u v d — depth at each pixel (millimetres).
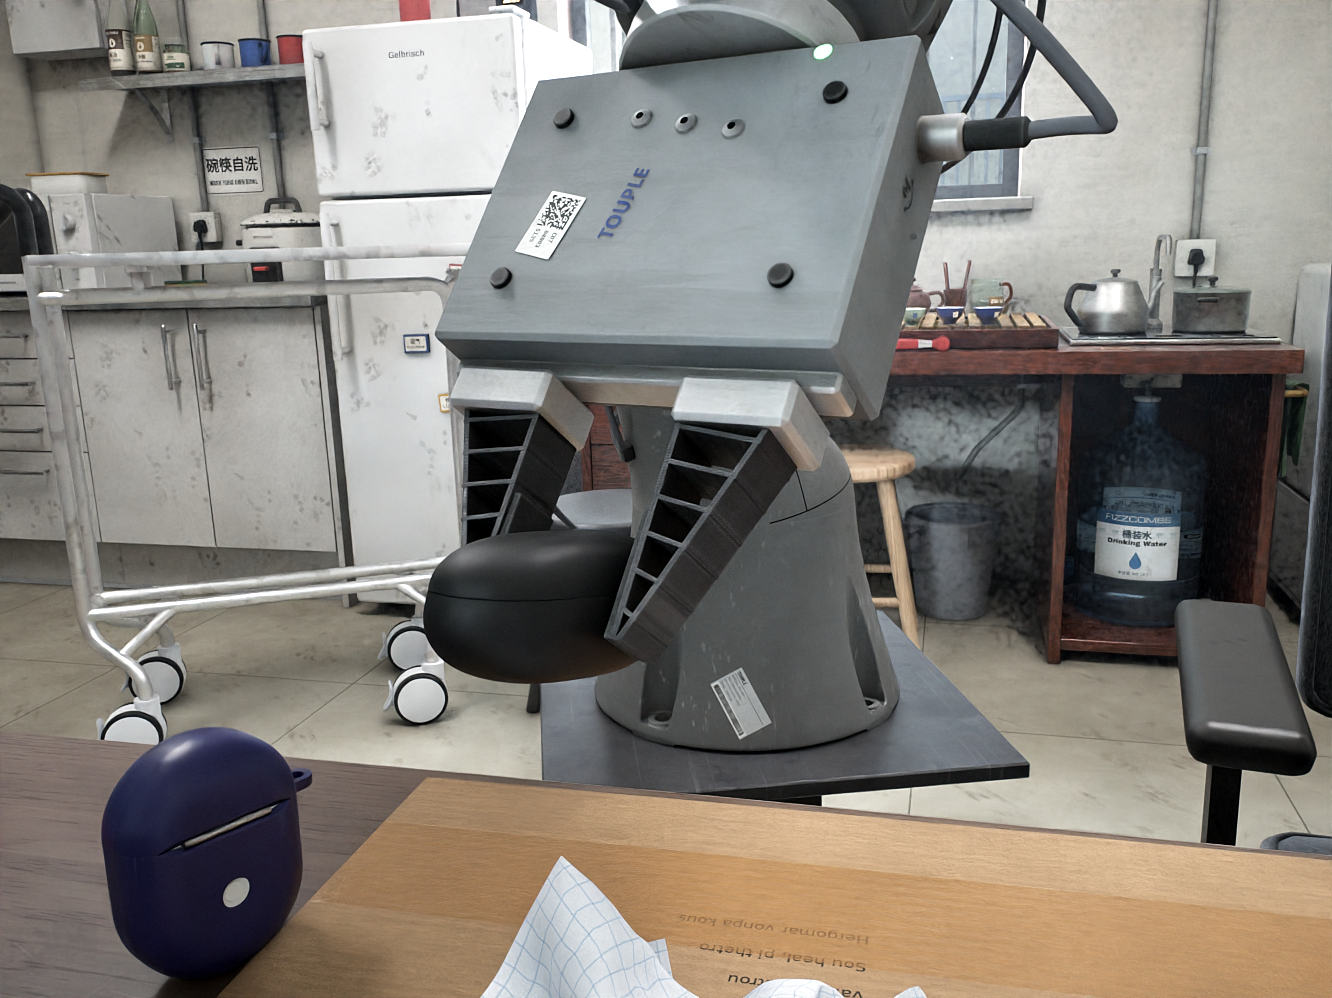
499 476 298
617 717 838
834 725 799
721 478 253
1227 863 340
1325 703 865
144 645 2732
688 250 273
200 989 302
